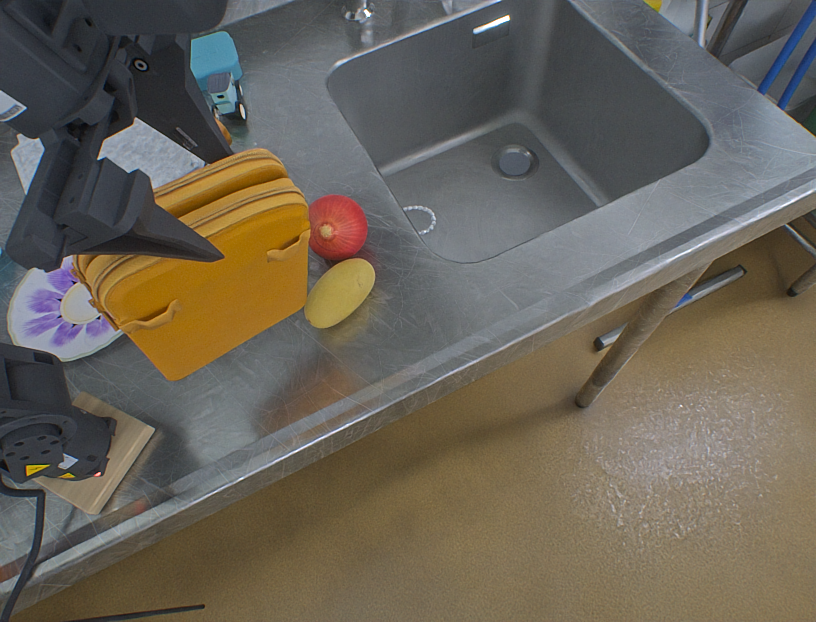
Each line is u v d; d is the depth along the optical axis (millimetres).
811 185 564
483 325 526
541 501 1283
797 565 1177
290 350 531
